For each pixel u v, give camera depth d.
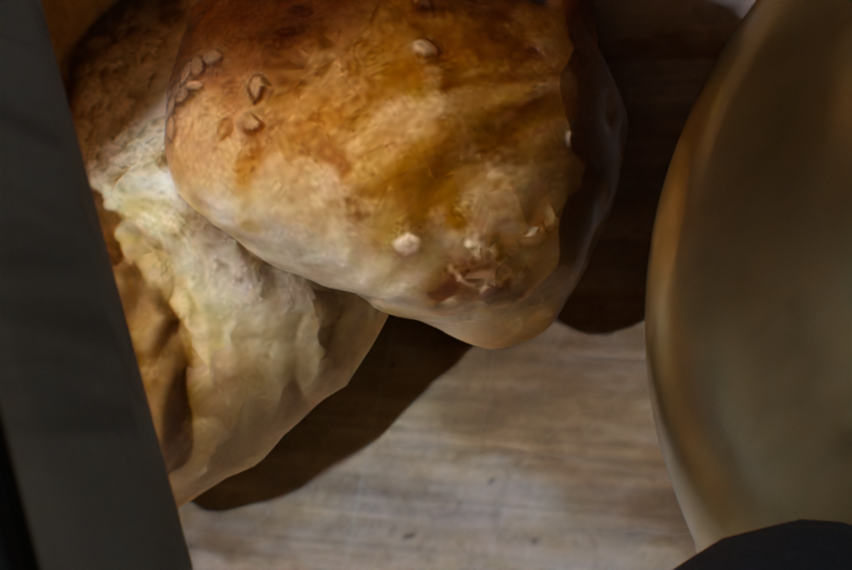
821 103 0.133
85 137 0.220
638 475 0.217
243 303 0.204
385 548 0.226
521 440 0.226
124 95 0.221
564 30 0.202
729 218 0.136
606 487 0.218
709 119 0.144
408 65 0.188
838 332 0.123
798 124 0.134
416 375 0.237
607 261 0.235
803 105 0.135
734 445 0.129
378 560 0.226
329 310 0.209
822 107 0.133
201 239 0.206
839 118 0.130
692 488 0.135
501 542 0.220
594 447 0.221
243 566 0.233
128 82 0.222
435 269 0.191
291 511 0.235
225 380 0.203
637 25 0.253
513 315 0.201
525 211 0.191
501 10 0.198
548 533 0.218
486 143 0.188
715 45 0.245
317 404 0.218
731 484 0.129
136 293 0.200
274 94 0.189
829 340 0.124
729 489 0.129
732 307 0.132
